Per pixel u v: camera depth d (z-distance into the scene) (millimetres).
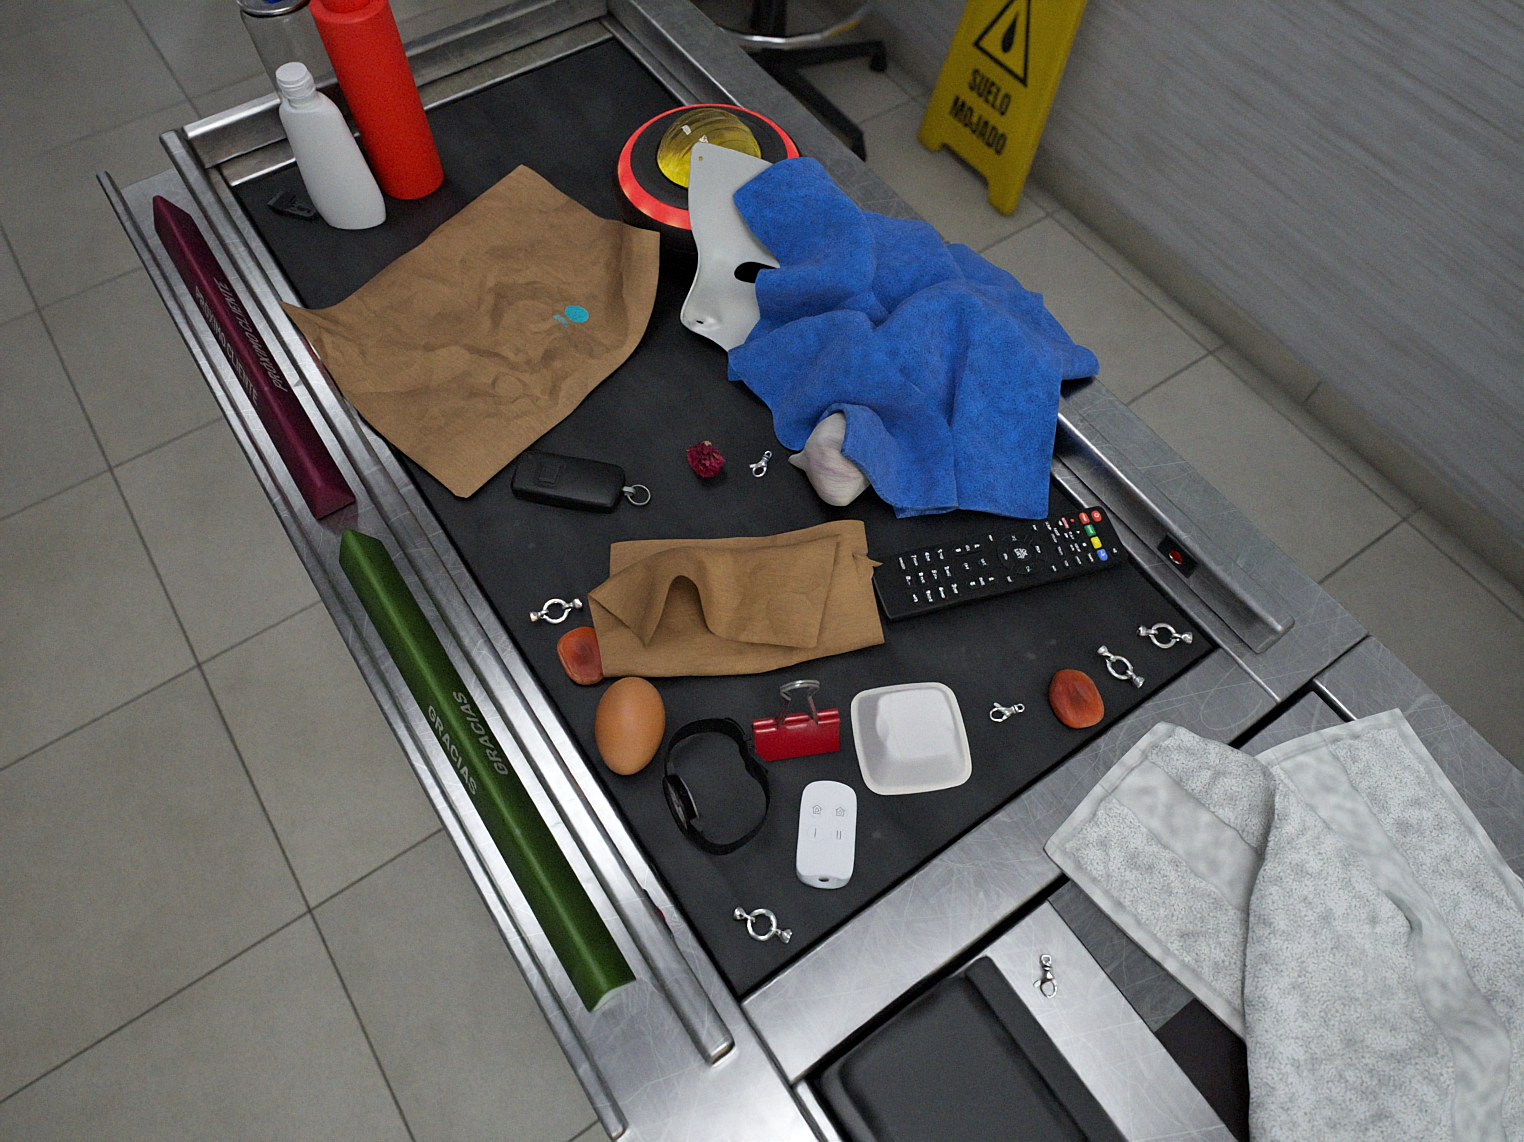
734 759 614
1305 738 615
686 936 560
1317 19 1468
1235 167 1706
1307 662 644
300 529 661
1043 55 1831
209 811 1453
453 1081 1287
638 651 627
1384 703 631
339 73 752
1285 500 1732
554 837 586
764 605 643
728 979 553
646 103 913
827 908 571
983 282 797
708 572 661
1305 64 1516
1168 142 1795
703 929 565
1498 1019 525
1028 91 1889
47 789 1466
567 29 959
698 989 515
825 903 573
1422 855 581
